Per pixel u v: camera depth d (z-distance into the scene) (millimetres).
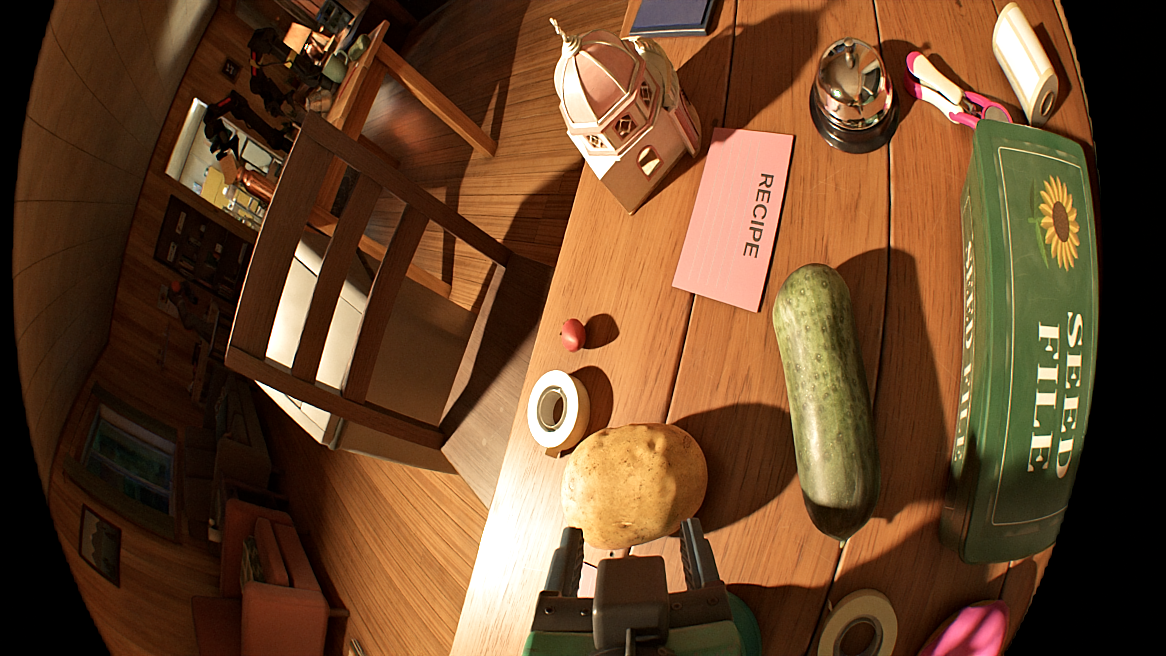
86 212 1596
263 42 1319
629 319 353
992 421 107
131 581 1053
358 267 978
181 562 1692
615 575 129
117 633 534
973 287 157
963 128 199
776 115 318
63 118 788
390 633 1407
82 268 1705
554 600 143
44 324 860
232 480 2102
